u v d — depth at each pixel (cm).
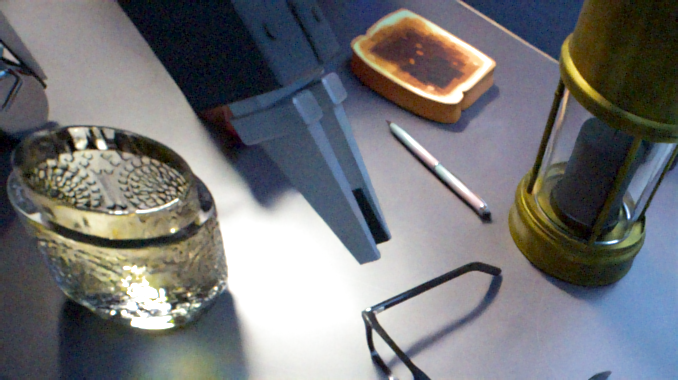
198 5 25.0
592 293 53.5
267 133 28.6
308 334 41.8
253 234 45.2
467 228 53.0
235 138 50.0
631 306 54.2
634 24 38.4
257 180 48.3
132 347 37.7
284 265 44.5
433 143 58.0
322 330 42.4
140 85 49.9
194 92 26.7
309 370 40.3
